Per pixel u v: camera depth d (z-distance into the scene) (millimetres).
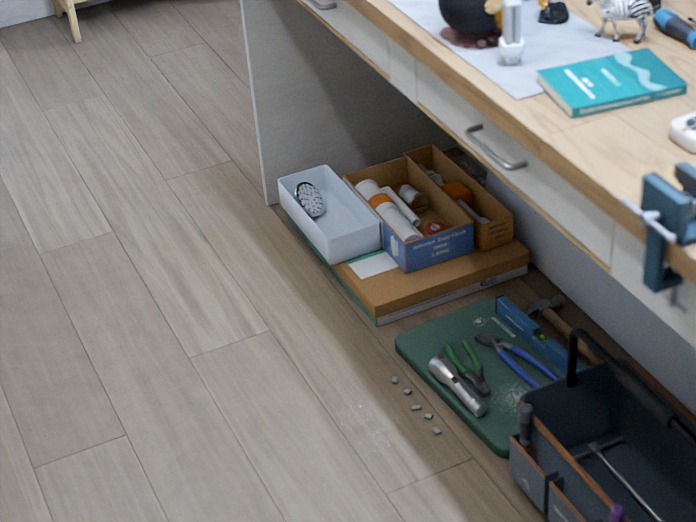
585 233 1723
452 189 2941
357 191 2908
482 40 1911
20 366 2697
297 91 3014
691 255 1453
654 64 1806
